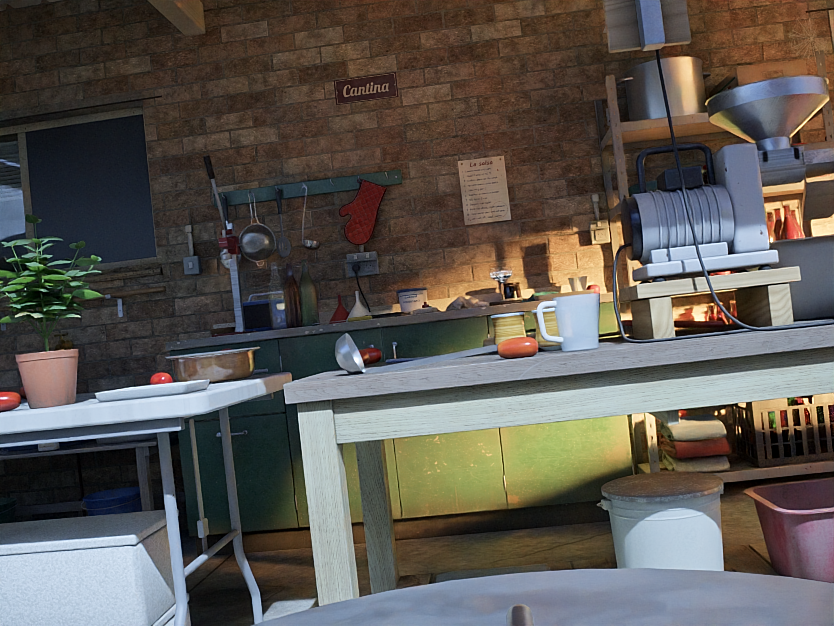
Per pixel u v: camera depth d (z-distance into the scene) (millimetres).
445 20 3900
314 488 1636
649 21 1576
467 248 3876
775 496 2017
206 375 2022
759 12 3774
